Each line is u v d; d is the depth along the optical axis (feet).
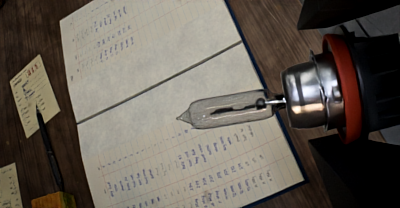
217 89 1.423
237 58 1.459
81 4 1.947
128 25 1.711
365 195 0.227
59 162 1.567
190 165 1.322
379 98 0.288
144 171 1.369
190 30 1.582
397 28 4.253
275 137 1.264
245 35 1.530
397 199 0.211
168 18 1.645
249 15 1.563
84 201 1.437
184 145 1.363
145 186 1.341
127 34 1.689
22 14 2.105
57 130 1.650
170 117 1.436
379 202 0.213
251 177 1.230
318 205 1.138
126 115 1.518
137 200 1.325
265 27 1.513
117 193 1.364
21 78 1.874
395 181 0.275
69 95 1.714
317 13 0.307
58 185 1.481
